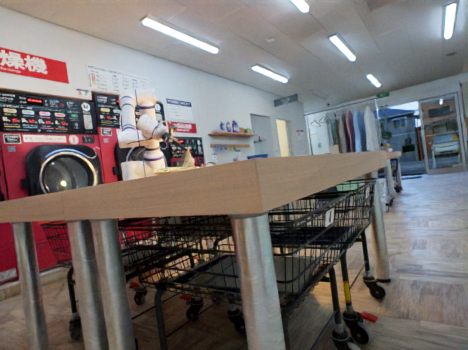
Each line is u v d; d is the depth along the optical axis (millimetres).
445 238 2341
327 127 9684
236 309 1354
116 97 3461
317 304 1539
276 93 7055
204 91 4888
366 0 3352
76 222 1008
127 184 708
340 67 5704
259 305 573
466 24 4467
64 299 2139
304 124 8459
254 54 4517
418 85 8053
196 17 3256
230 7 3151
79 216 867
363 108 8897
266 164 521
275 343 578
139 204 687
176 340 1375
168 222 1209
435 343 1107
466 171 7649
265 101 6634
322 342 1206
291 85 6528
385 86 7808
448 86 7635
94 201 808
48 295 2279
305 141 8381
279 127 8975
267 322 574
